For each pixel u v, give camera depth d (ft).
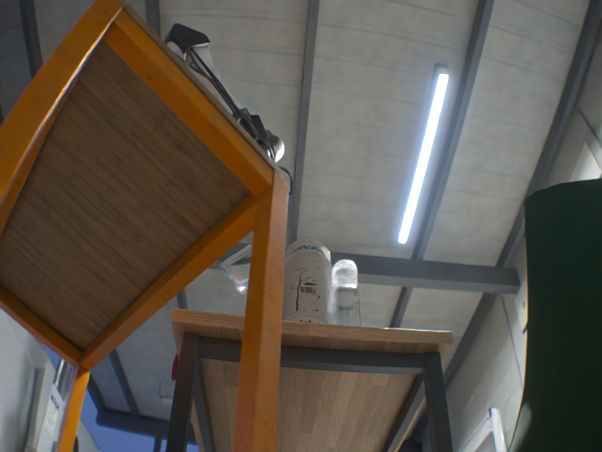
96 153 2.482
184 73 2.194
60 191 2.655
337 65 9.560
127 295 3.260
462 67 9.412
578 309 2.275
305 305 3.686
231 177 2.592
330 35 9.140
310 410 4.083
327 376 3.714
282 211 2.442
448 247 12.763
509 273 12.518
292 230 11.931
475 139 10.563
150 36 2.061
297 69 9.640
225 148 2.323
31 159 2.342
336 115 10.335
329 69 9.624
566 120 9.535
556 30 8.569
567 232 2.523
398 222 11.381
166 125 2.380
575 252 2.438
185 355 3.258
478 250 12.818
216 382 3.827
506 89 9.663
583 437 1.906
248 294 2.123
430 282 12.161
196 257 2.809
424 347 3.461
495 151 10.714
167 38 3.300
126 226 2.834
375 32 9.068
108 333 3.434
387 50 9.294
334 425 4.270
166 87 2.103
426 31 8.966
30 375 9.760
